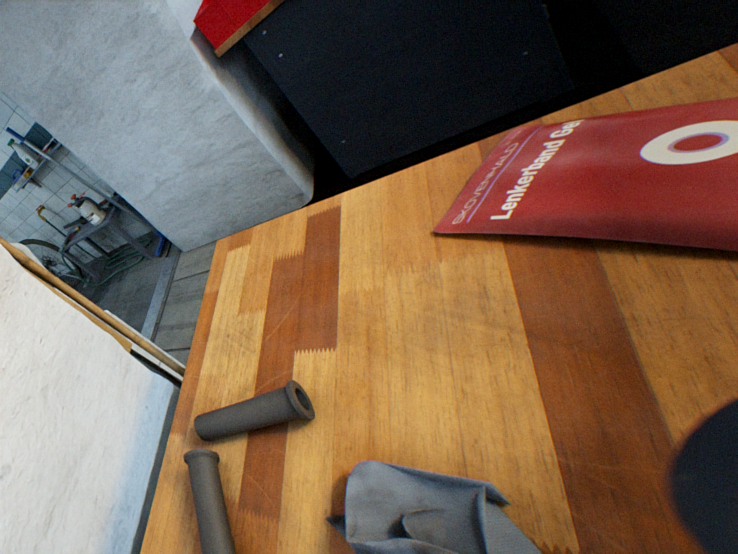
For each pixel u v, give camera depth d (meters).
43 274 0.846
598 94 1.016
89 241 3.101
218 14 1.234
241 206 1.818
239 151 1.582
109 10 1.322
